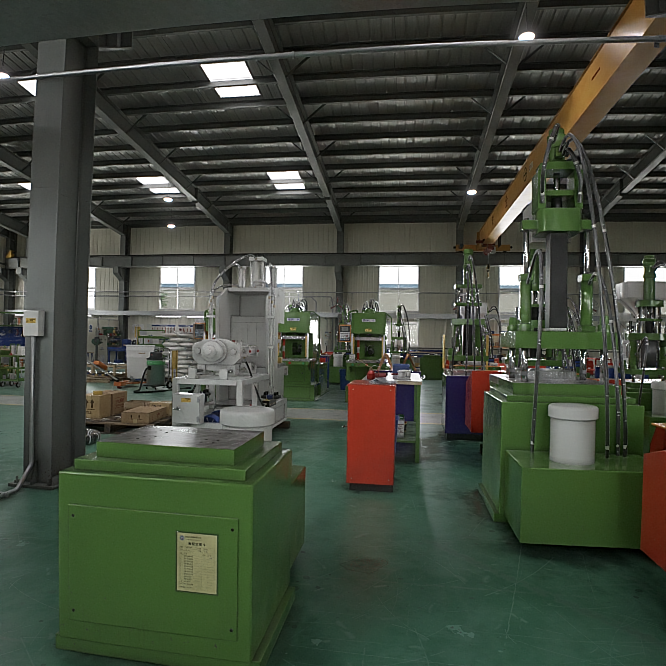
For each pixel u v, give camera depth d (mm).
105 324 22373
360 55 11596
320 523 3337
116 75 12613
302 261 22076
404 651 1939
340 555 2836
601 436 3290
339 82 12671
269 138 15614
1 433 6048
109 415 6749
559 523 2849
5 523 3148
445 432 6317
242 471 1802
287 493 2283
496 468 3518
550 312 3688
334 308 22492
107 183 19466
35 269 4014
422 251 21965
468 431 6276
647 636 2025
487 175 17561
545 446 3341
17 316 24811
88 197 4430
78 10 2247
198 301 23420
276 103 13515
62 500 1861
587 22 10190
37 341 4003
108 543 1825
